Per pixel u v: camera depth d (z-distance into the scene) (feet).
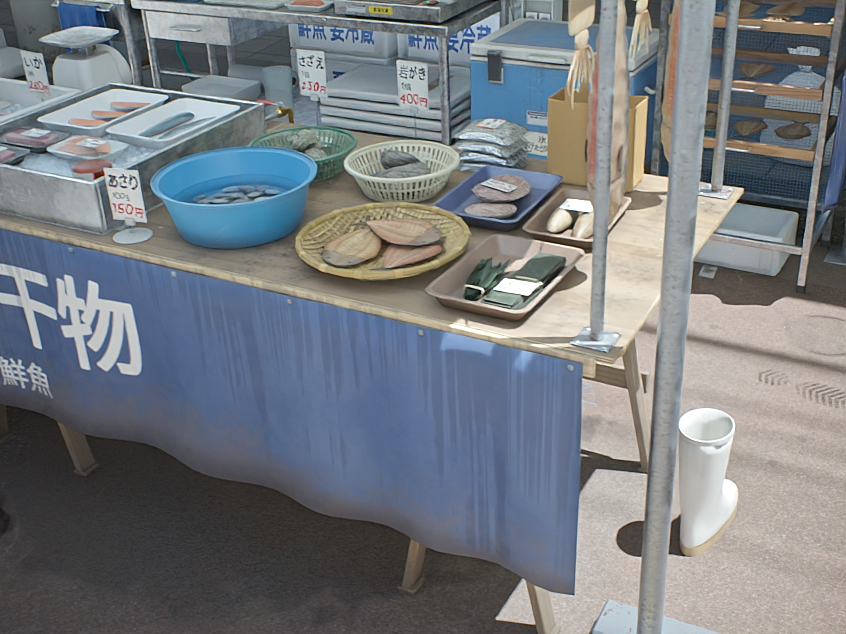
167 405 8.115
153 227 7.917
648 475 6.397
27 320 8.546
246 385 7.580
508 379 6.341
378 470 7.302
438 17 12.720
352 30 16.330
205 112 9.340
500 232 7.573
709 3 5.037
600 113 5.515
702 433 8.232
